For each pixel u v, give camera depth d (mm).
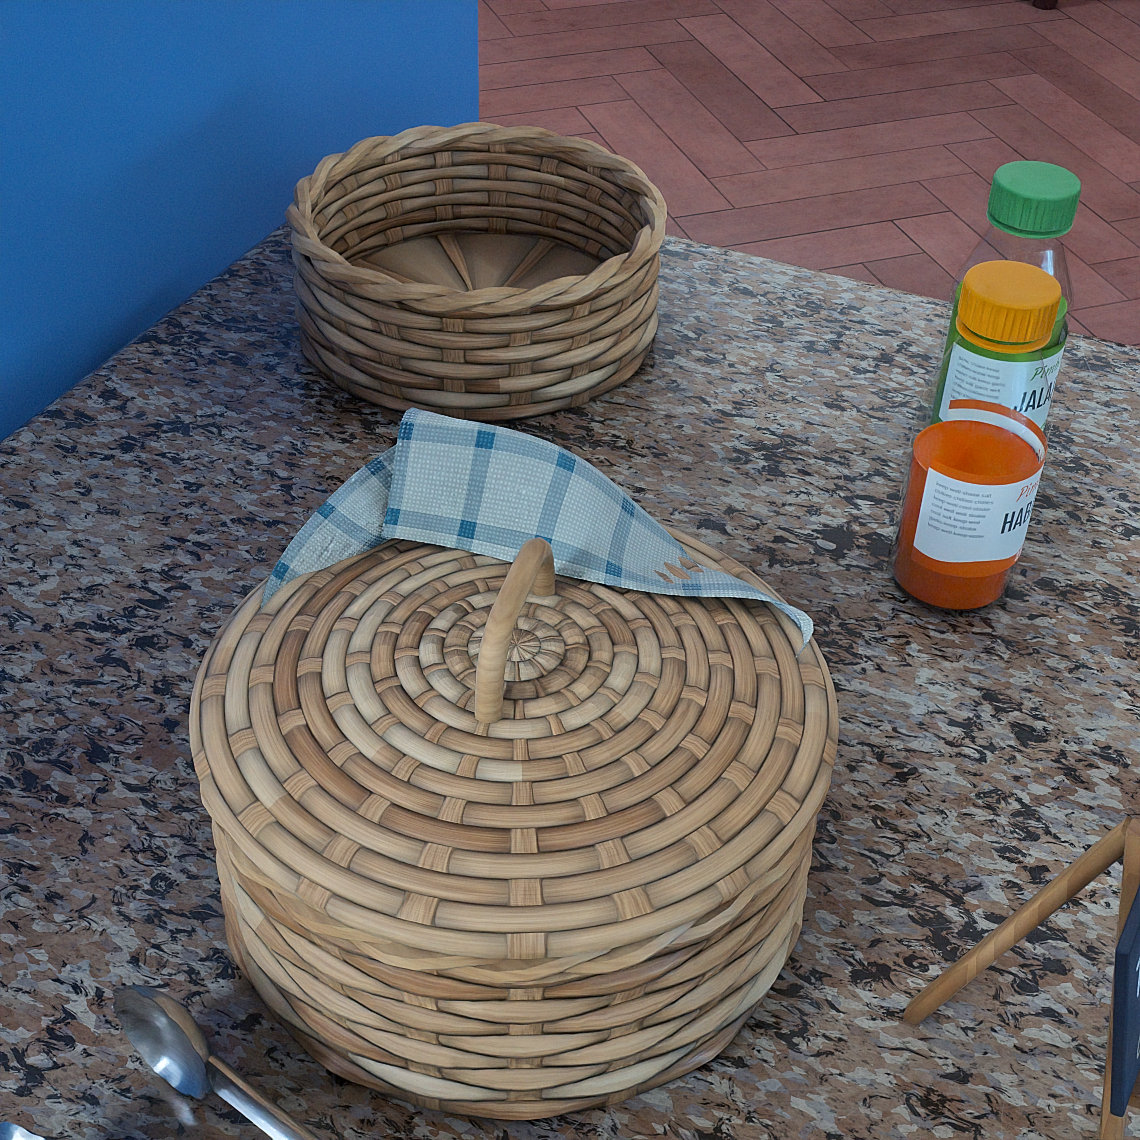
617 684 533
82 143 878
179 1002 566
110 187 910
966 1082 550
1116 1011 454
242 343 892
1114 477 818
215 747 526
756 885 507
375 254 955
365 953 496
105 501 782
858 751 667
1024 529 715
